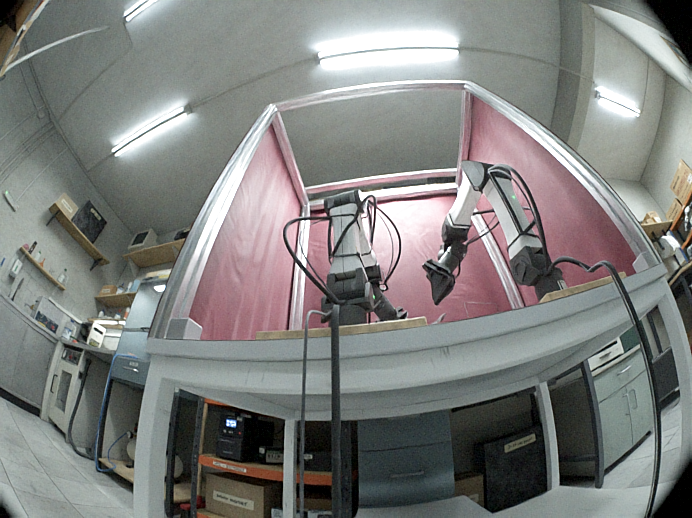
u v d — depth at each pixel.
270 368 0.269
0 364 0.592
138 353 1.448
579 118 1.400
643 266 0.203
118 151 2.055
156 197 2.693
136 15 0.955
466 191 0.621
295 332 0.295
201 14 1.175
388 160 2.444
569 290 0.238
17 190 1.122
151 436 0.224
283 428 1.417
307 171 2.558
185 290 0.377
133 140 1.997
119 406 1.133
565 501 0.228
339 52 1.550
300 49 1.568
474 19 1.186
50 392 1.076
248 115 2.029
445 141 2.221
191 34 1.308
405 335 0.253
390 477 0.665
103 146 1.981
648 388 0.428
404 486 0.631
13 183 1.042
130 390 1.281
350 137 2.251
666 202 1.308
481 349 0.232
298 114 2.056
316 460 0.856
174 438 0.874
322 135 2.234
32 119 1.079
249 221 0.770
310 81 1.806
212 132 2.127
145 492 0.168
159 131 2.017
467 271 1.004
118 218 2.878
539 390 0.597
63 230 1.897
